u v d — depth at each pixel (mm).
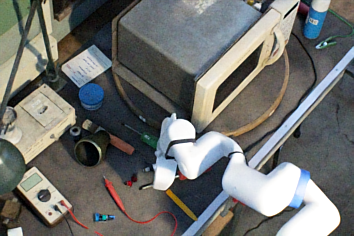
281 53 2472
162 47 2306
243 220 3361
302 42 2718
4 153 1978
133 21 2347
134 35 2337
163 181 2231
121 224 2337
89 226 2328
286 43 2621
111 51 2650
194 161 2096
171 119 2288
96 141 2382
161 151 2203
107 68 2614
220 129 2469
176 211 2369
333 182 3479
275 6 2394
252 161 2471
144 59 2392
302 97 2596
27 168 2411
